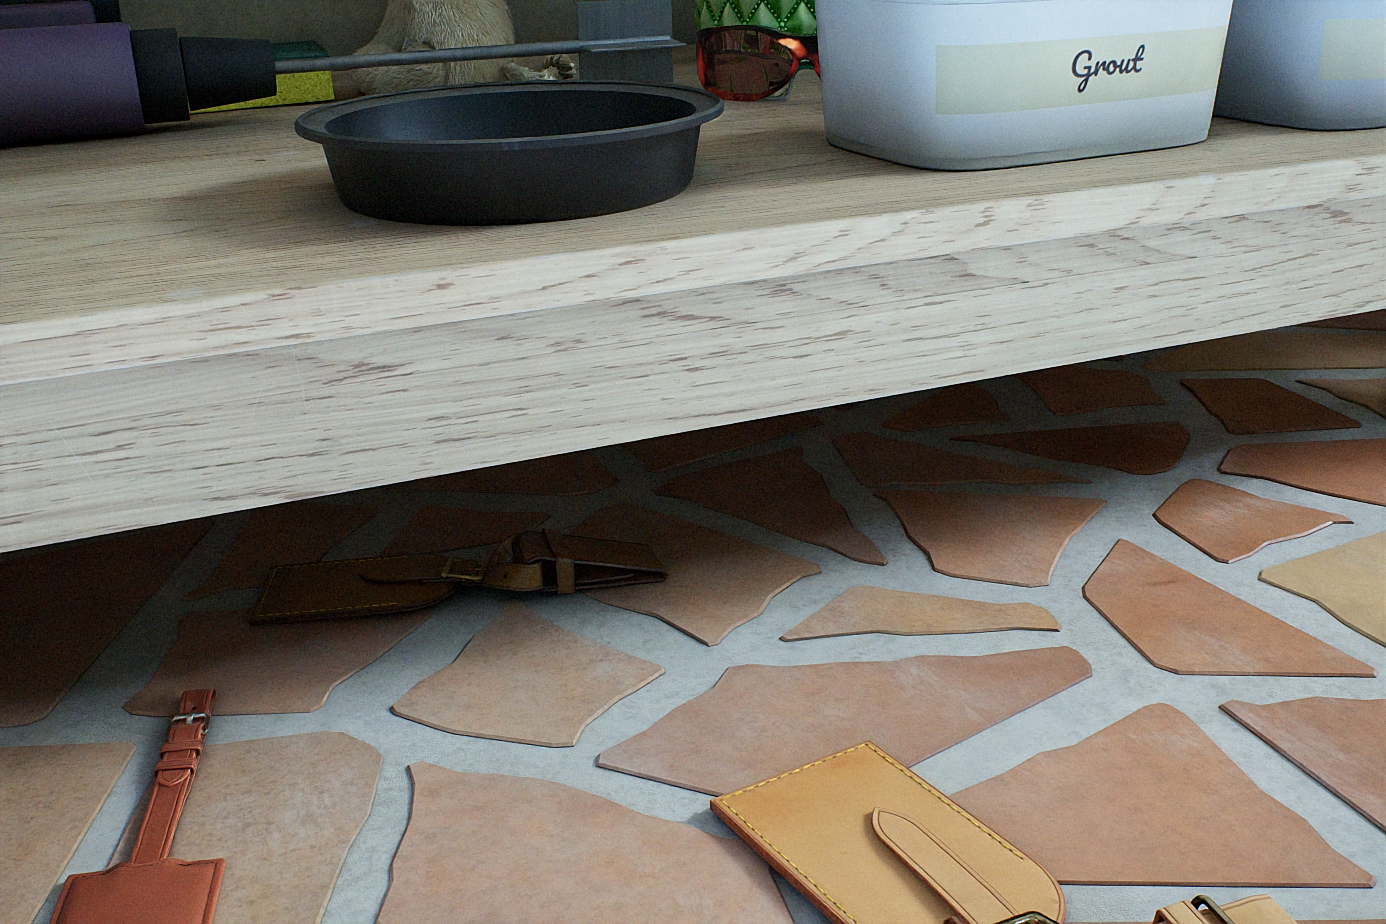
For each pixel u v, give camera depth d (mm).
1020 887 436
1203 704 543
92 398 456
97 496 467
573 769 515
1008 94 601
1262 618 602
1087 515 706
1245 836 464
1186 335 633
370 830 484
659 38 881
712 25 1021
